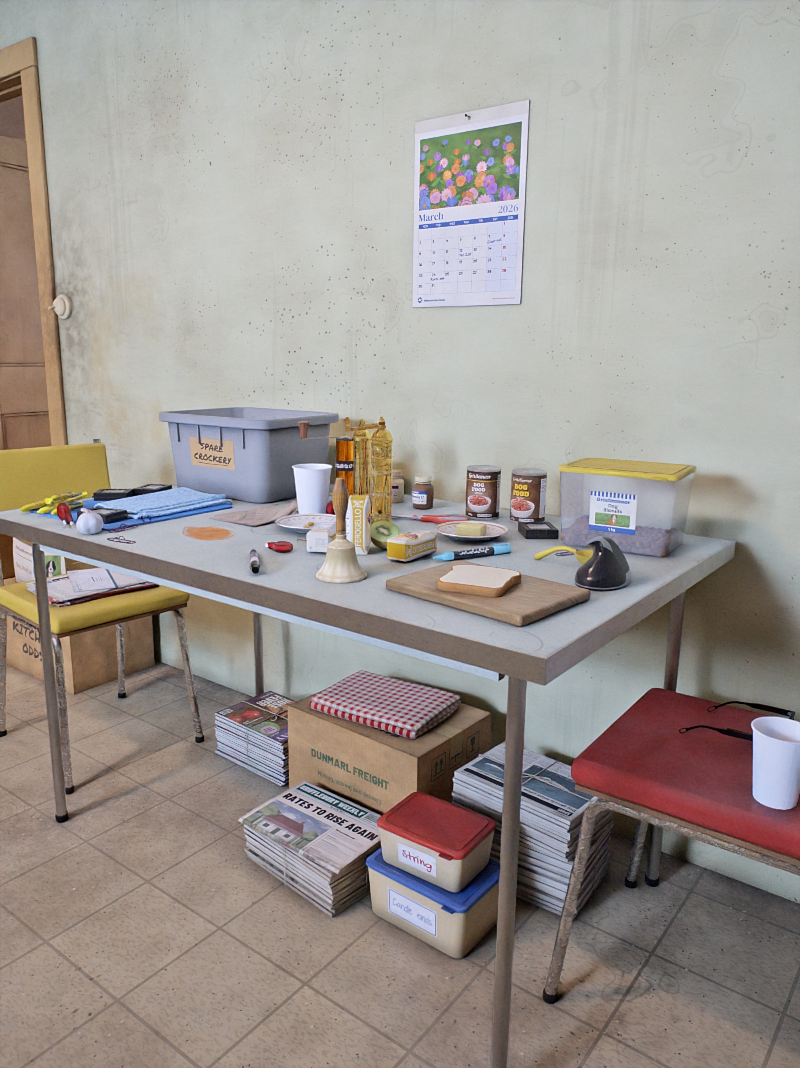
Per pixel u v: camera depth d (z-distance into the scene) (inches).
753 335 60.50
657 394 65.62
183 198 95.96
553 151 67.48
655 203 63.19
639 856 66.37
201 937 61.18
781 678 63.46
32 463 89.45
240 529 64.21
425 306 77.60
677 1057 51.13
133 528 64.20
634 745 53.36
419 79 74.02
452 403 77.78
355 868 64.83
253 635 101.72
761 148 58.08
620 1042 52.20
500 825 66.15
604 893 66.60
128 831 74.54
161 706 100.73
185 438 78.51
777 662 63.44
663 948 60.50
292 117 83.82
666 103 61.46
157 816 76.98
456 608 44.67
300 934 61.59
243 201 90.09
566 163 66.98
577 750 75.84
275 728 84.75
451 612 44.20
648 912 64.39
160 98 95.46
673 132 61.51
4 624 88.73
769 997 55.98
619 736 54.60
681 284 63.03
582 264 67.60
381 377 82.48
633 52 62.29
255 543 59.59
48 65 107.59
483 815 67.27
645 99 62.34
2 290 147.09
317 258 84.97
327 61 79.93
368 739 71.10
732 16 57.78
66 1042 51.80
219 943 60.58
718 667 66.36
